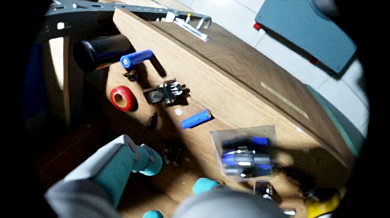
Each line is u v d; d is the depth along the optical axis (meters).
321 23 0.549
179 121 0.331
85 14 0.226
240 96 0.259
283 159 0.289
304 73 0.919
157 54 0.273
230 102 0.270
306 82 0.939
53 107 0.338
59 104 0.319
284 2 0.564
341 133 0.495
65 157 0.319
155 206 0.473
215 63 0.319
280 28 0.616
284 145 0.274
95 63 0.218
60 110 0.330
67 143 0.318
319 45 0.590
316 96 0.758
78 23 0.225
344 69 0.817
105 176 0.055
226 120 0.291
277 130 0.265
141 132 0.393
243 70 0.384
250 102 0.258
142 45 0.274
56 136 0.418
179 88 0.264
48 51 0.249
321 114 0.500
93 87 0.583
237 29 0.936
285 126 0.257
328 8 0.439
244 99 0.259
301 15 0.564
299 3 0.546
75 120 0.375
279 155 0.288
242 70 0.380
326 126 0.418
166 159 0.355
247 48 0.706
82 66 0.226
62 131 0.381
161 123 0.353
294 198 0.329
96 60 0.217
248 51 0.653
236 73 0.338
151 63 0.286
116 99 0.346
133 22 0.258
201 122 0.313
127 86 0.334
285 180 0.312
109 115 0.406
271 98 0.331
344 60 0.575
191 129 0.331
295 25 0.590
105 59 0.232
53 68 0.266
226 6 0.893
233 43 0.615
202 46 0.366
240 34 0.944
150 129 0.375
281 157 0.288
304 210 0.339
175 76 0.282
